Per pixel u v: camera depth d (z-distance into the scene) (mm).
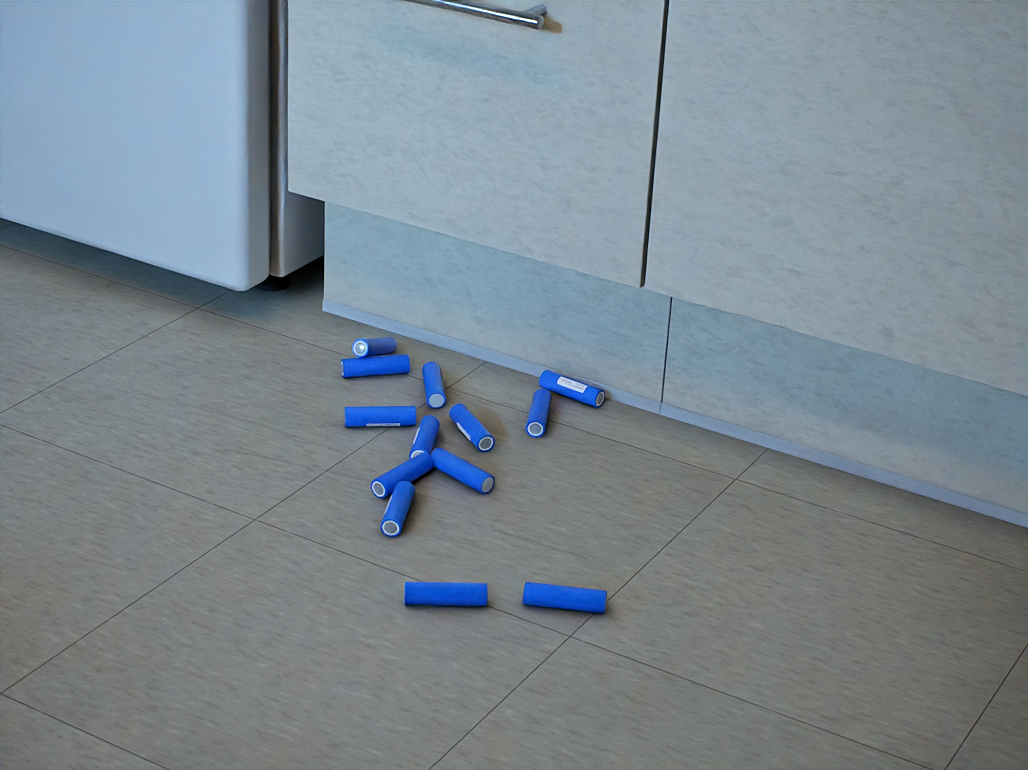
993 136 1559
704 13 1648
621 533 1697
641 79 1701
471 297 1964
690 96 1683
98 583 1586
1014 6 1512
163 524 1672
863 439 1795
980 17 1529
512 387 1932
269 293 2098
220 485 1735
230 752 1402
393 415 1838
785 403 1823
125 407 1854
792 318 1712
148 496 1712
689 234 1734
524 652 1531
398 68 1827
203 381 1910
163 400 1871
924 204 1610
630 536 1693
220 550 1640
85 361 1935
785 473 1806
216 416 1848
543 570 1638
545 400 1874
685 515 1730
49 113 2037
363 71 1849
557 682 1498
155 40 1928
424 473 1761
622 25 1692
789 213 1676
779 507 1750
